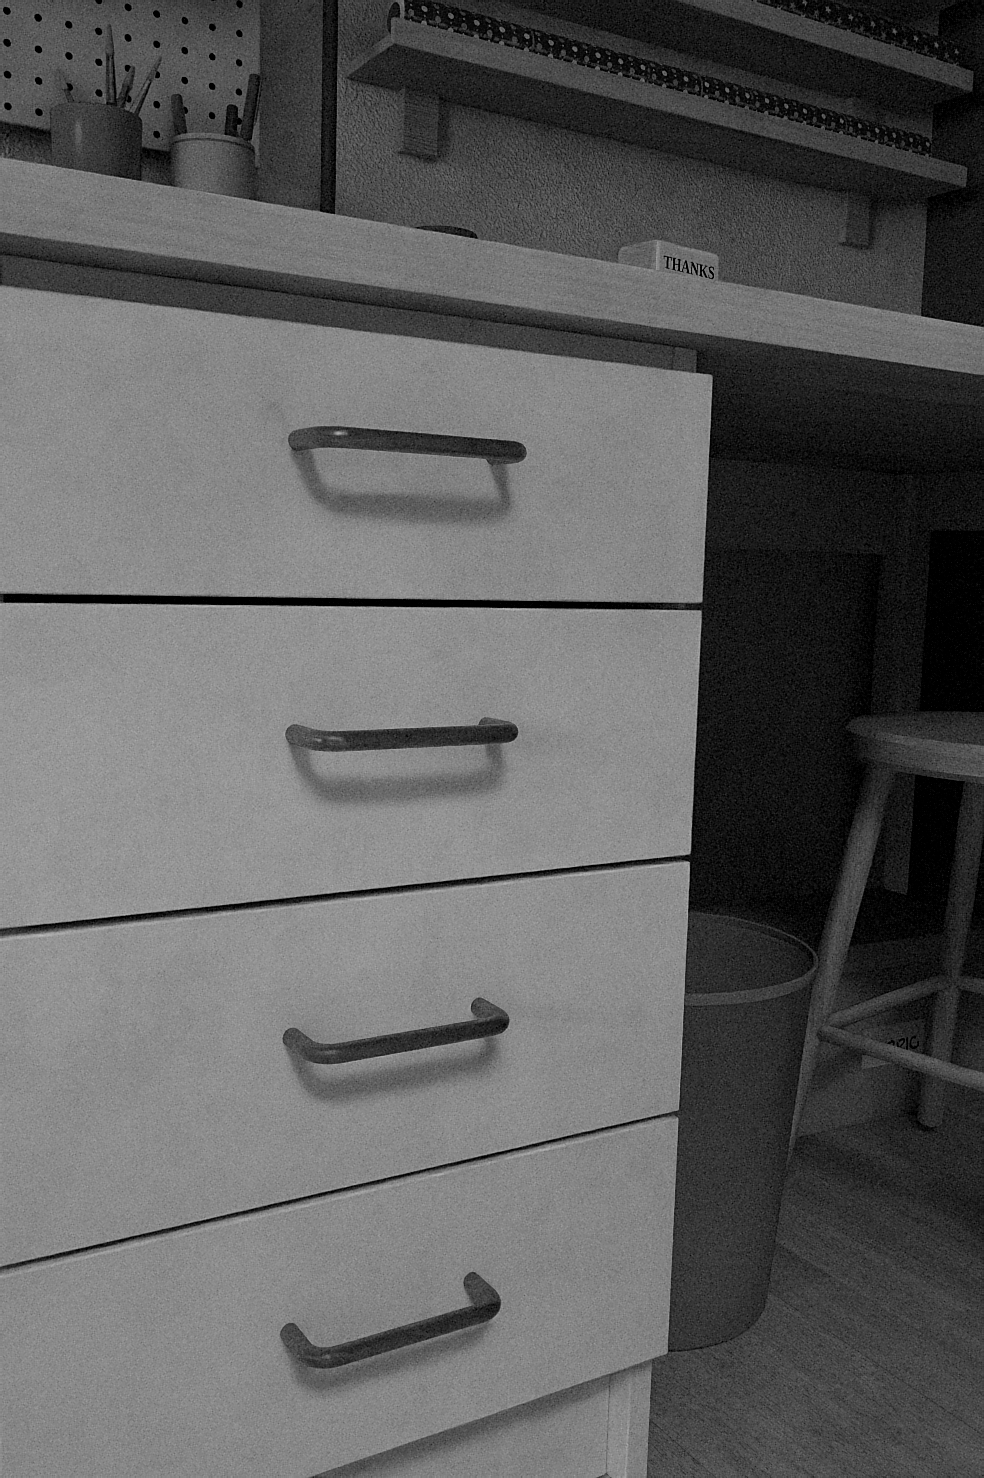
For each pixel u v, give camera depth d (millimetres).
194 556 634
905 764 1114
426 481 692
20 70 1139
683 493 778
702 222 1569
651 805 793
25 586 596
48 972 622
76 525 605
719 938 1196
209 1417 691
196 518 633
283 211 616
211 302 644
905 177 1598
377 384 672
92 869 627
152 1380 672
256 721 660
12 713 600
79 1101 637
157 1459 679
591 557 750
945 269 1730
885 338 818
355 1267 726
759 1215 1043
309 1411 721
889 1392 990
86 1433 658
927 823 1791
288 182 1309
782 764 1734
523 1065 767
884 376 882
